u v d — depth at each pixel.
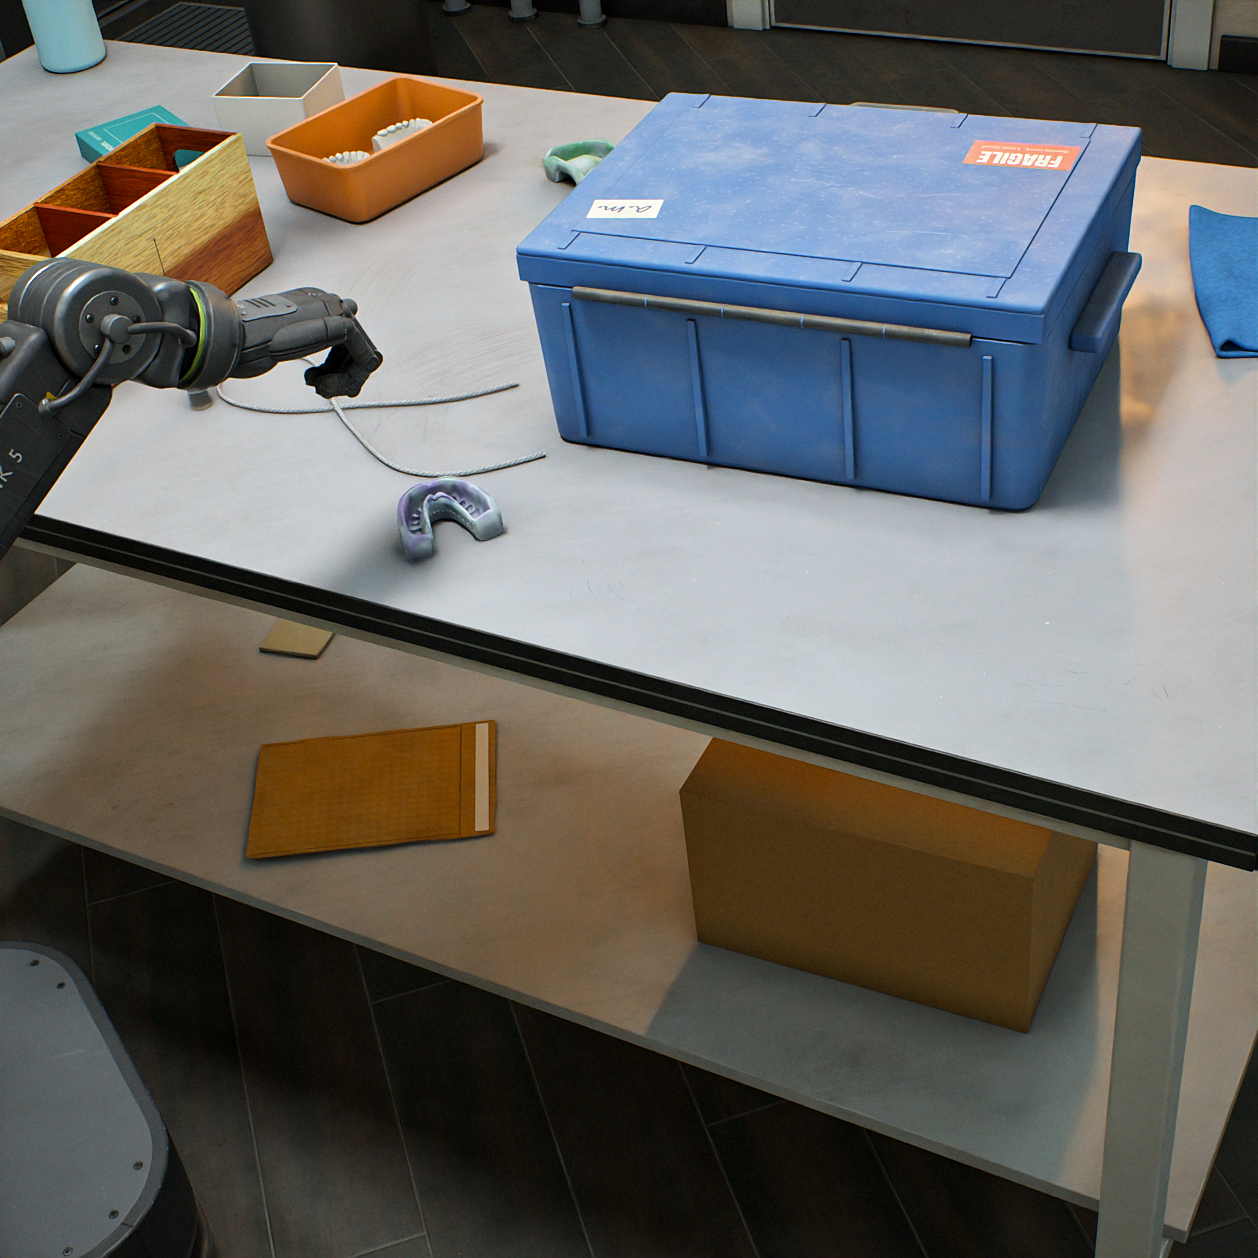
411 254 1.664
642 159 1.378
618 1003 1.740
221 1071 2.054
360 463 1.402
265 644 2.220
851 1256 1.793
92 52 2.106
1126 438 1.317
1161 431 1.319
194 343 1.090
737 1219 1.838
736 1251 1.810
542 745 2.034
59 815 2.031
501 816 1.954
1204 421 1.323
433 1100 1.992
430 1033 2.064
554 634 1.214
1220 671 1.116
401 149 1.712
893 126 1.375
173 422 1.479
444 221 1.709
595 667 1.190
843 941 1.693
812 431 1.287
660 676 1.169
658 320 1.281
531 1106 1.971
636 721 2.048
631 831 1.915
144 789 2.049
